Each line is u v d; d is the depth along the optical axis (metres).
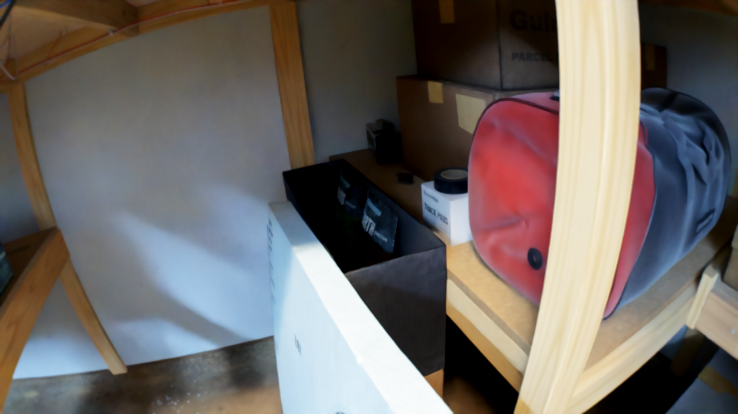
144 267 0.944
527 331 0.378
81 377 0.944
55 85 0.675
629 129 0.192
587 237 0.216
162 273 0.972
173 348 1.062
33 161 0.694
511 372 0.400
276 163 0.993
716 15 0.494
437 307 0.520
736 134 0.550
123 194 0.857
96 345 0.930
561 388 0.277
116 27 0.533
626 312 0.371
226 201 0.977
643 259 0.315
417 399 0.264
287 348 0.604
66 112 0.716
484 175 0.438
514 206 0.400
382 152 0.895
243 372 1.044
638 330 0.355
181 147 0.882
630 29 0.167
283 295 0.575
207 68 0.838
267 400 0.945
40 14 0.244
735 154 0.565
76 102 0.721
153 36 0.752
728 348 0.318
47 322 0.851
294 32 0.867
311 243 0.499
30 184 0.707
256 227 1.034
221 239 1.008
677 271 0.413
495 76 0.532
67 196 0.787
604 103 0.179
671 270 0.419
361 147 1.064
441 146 0.689
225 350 1.131
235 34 0.833
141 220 0.900
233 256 1.038
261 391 0.975
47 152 0.722
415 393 0.270
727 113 0.561
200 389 0.971
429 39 0.688
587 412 0.777
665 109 0.431
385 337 0.337
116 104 0.773
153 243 0.934
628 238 0.291
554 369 0.266
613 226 0.217
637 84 0.183
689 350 0.735
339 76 0.970
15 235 0.733
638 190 0.293
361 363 0.301
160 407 0.888
